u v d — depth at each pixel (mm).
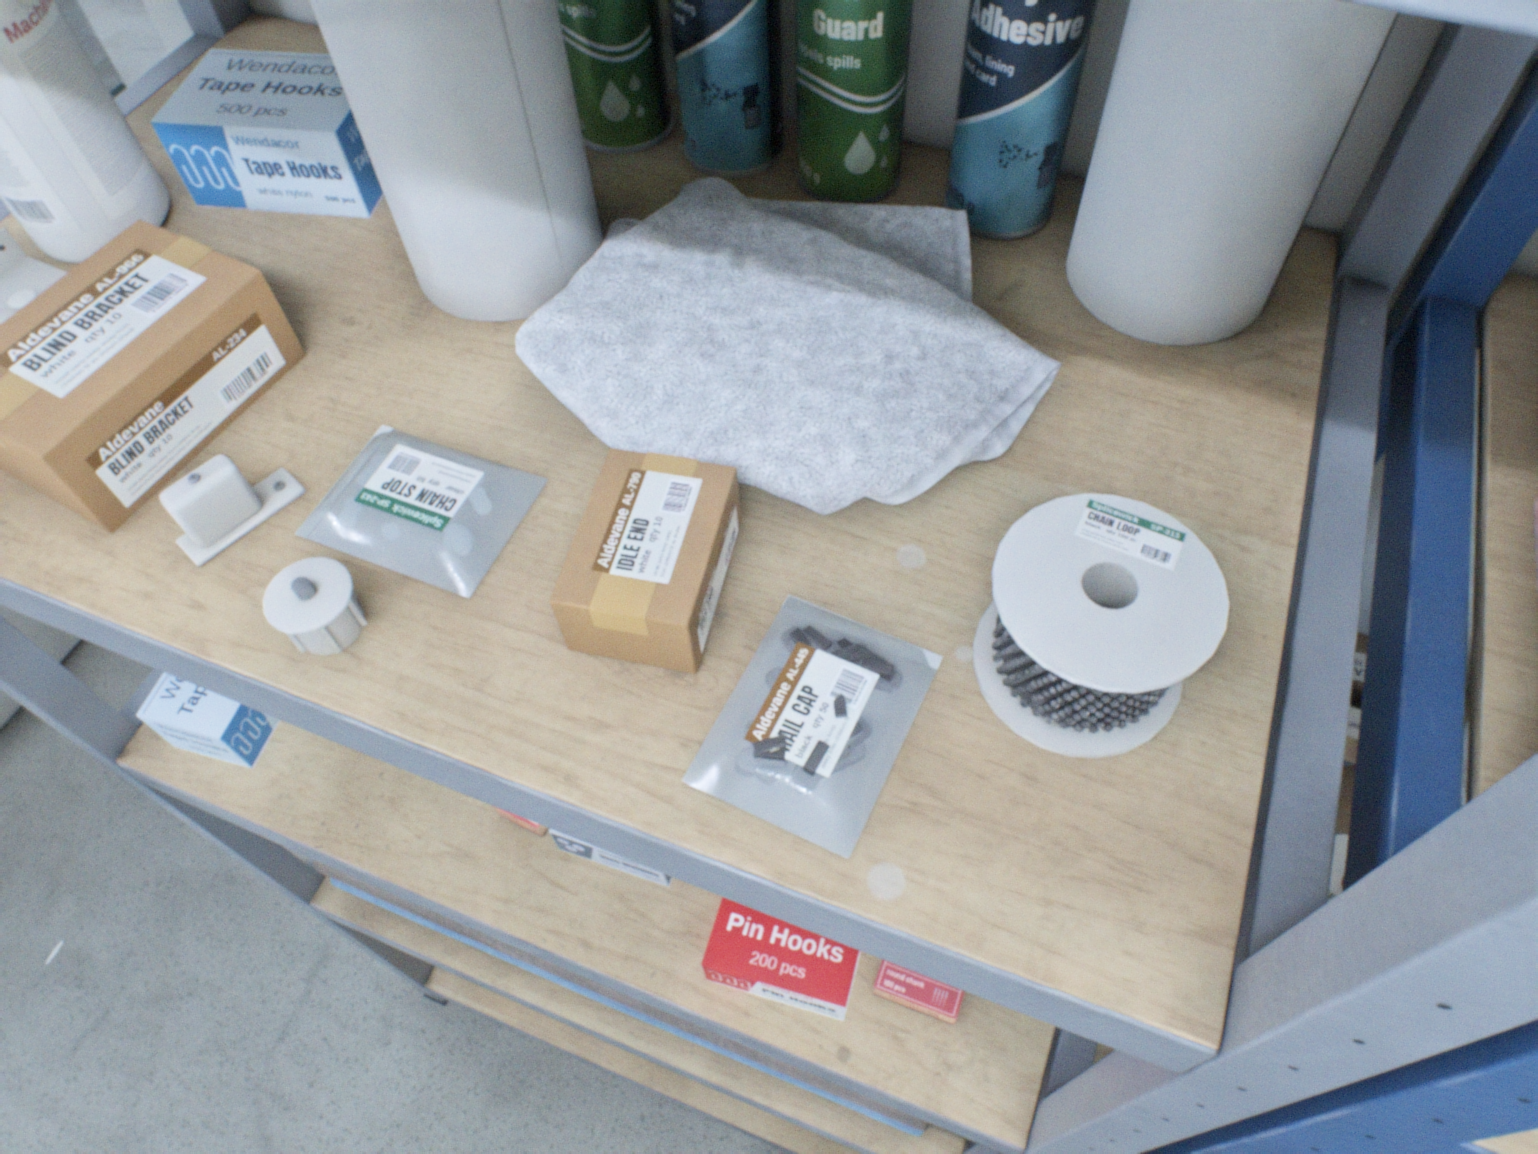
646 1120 1591
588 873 816
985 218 602
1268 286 546
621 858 787
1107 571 415
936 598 476
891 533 497
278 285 610
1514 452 513
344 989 1712
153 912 1791
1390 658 471
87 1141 1591
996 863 407
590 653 463
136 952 1753
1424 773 425
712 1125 1585
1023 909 397
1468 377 545
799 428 489
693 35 580
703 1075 1115
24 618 1960
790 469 485
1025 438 527
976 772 429
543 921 796
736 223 579
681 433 502
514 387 557
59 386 485
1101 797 421
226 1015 1693
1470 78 487
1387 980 263
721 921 745
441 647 470
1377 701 470
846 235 599
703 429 499
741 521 503
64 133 563
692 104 619
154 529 512
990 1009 751
